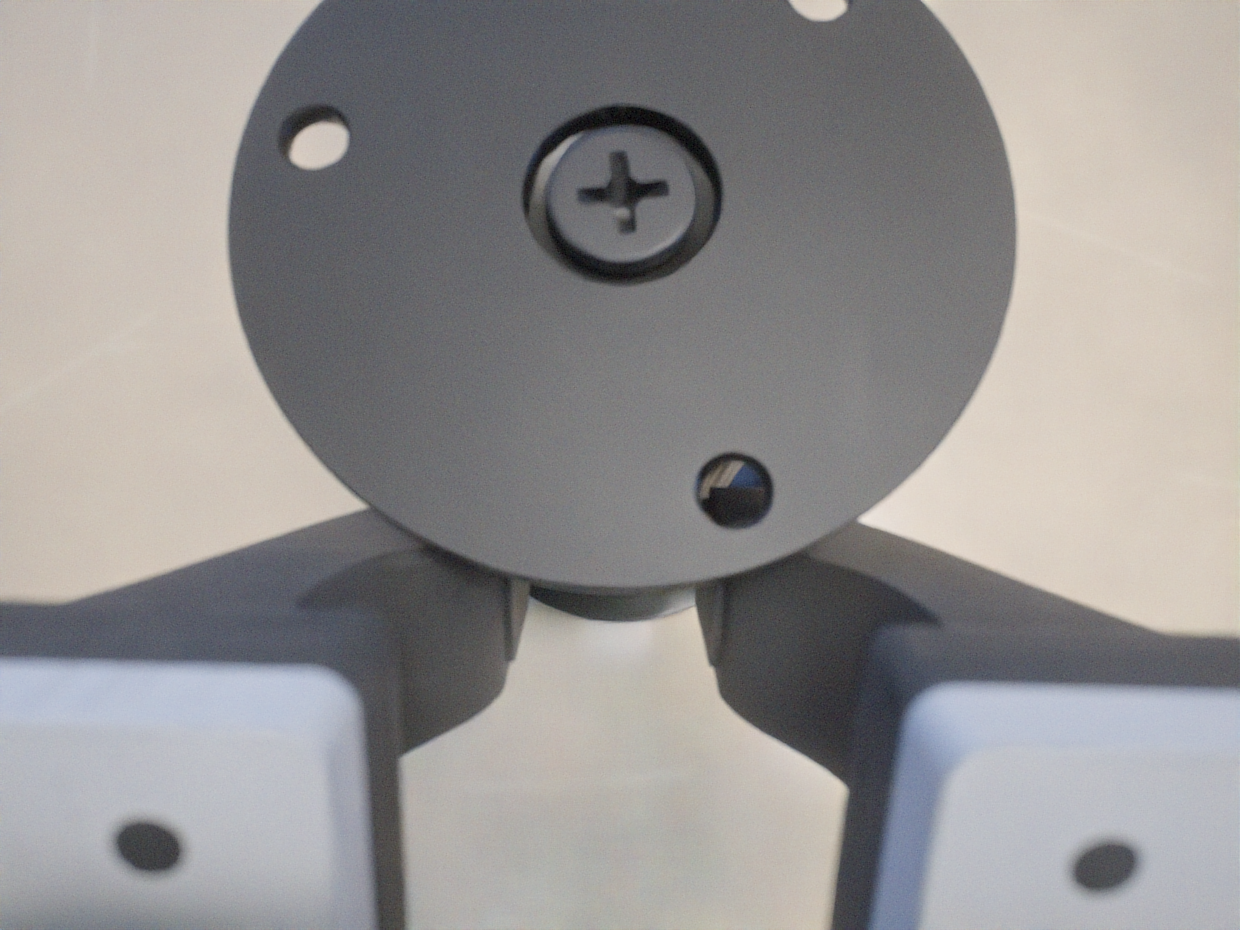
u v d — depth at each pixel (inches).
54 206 7.86
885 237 3.05
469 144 3.14
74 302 7.64
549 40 3.25
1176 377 7.48
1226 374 7.48
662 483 2.84
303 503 7.20
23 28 8.32
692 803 6.64
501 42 3.25
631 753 6.73
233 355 7.52
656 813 6.62
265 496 7.22
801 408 2.90
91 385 7.45
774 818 6.61
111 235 7.79
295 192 3.09
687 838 6.58
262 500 7.21
